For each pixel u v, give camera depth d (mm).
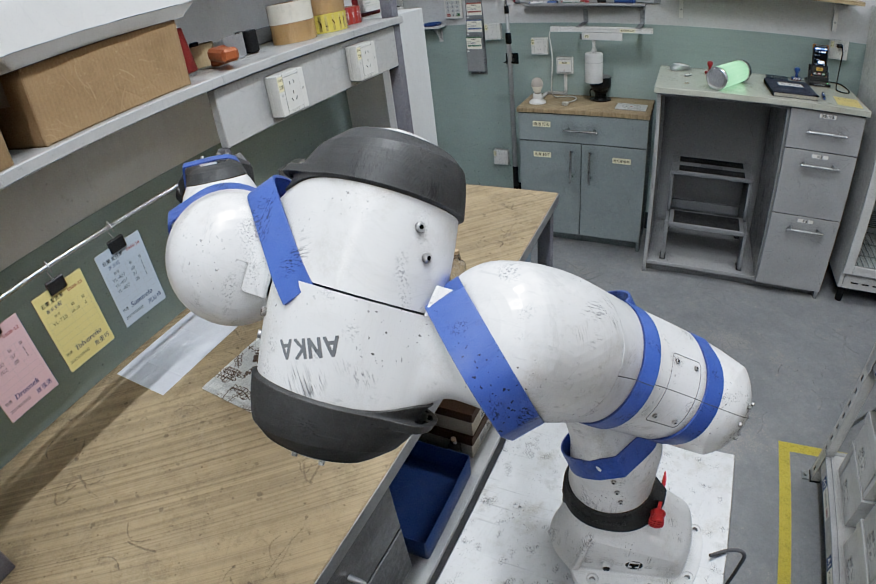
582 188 2612
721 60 2208
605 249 2737
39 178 847
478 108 2933
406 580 1233
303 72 1111
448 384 314
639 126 2304
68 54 649
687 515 646
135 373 1037
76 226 936
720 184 2533
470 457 1540
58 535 707
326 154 314
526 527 743
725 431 432
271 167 1424
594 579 655
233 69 929
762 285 2302
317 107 1552
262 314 322
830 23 1873
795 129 1825
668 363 415
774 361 1894
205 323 1163
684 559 616
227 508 743
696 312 2215
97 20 663
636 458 552
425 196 303
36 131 646
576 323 304
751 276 2273
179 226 335
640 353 379
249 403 930
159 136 1078
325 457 306
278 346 303
